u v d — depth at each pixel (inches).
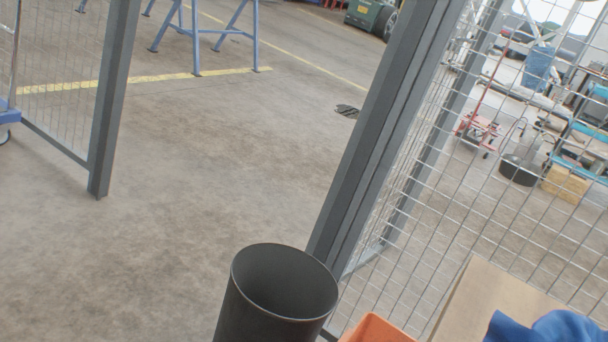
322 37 278.60
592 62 345.78
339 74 206.17
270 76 167.73
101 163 70.60
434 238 98.83
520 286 18.70
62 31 138.71
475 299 16.82
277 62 189.20
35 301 53.32
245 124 120.60
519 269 98.83
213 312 60.79
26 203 67.40
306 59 211.40
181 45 166.22
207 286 64.63
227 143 107.14
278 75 172.35
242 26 230.90
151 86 122.83
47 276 57.06
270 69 176.06
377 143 48.76
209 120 115.41
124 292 58.87
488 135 177.17
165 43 162.04
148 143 95.10
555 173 150.97
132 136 95.51
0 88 95.27
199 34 188.76
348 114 157.39
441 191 123.53
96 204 72.47
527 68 360.61
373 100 50.32
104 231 67.64
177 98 121.30
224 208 83.15
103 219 69.90
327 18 365.82
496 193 136.07
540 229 122.55
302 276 53.21
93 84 111.95
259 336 44.14
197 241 72.57
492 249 103.07
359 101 176.87
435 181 128.58
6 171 72.32
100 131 69.76
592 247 123.29
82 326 52.49
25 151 78.68
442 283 84.45
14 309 51.48
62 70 113.42
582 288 100.45
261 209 86.85
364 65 243.48
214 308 61.46
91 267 60.73
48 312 52.61
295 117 137.70
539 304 17.94
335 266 55.27
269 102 142.09
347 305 70.65
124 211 73.22
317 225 57.54
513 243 109.40
